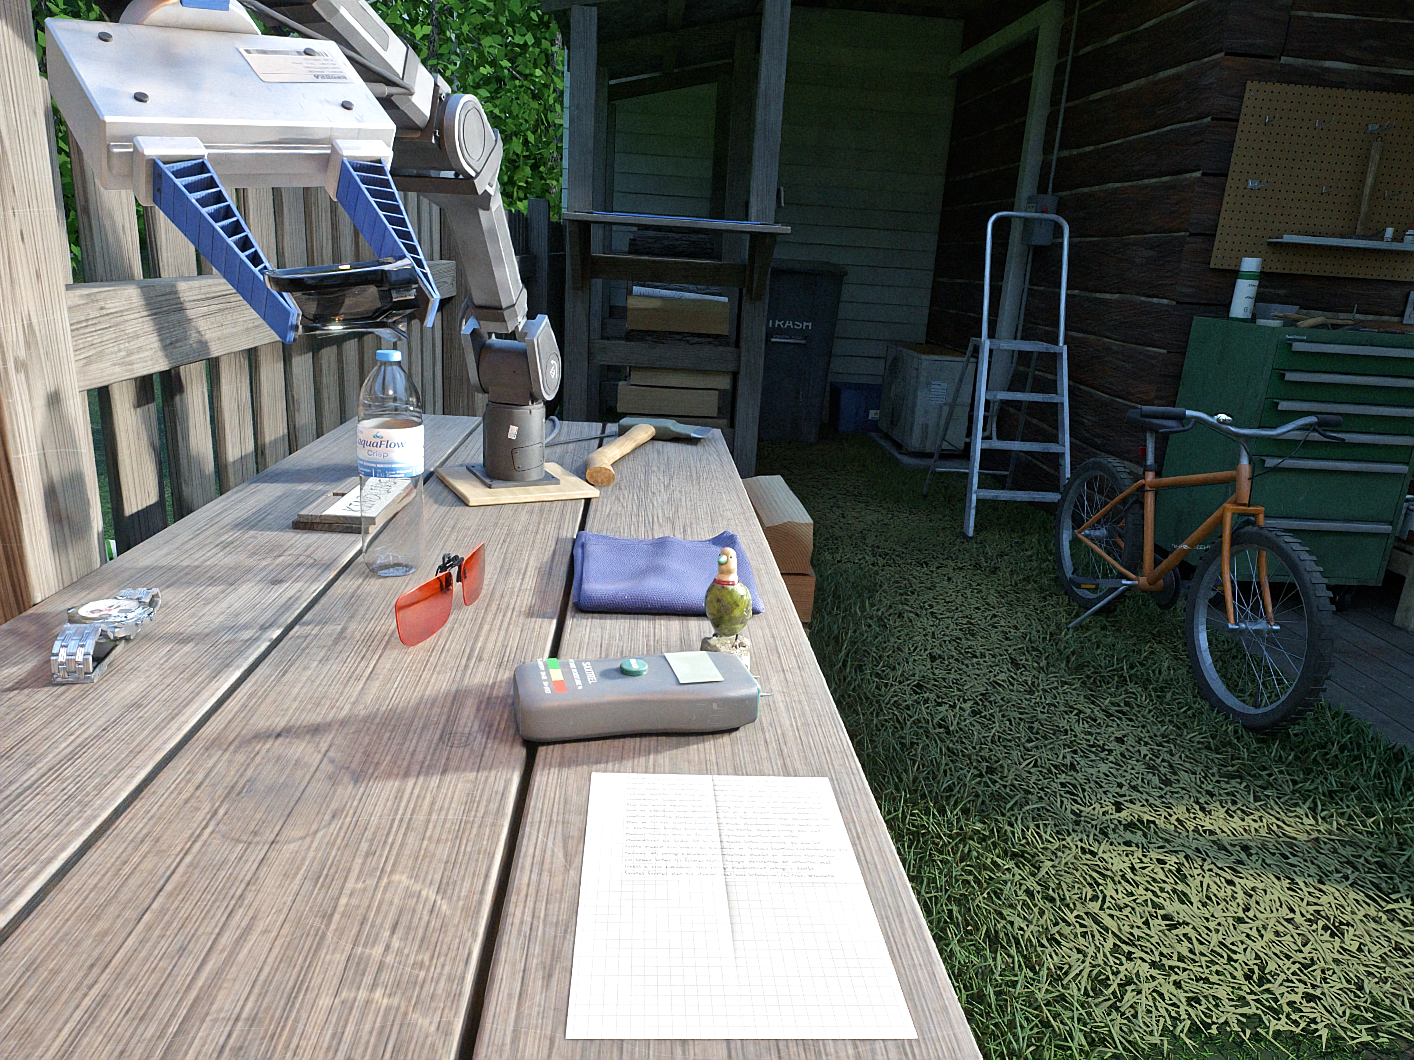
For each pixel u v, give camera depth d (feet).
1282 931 5.435
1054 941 5.407
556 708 1.713
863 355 20.788
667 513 3.317
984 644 9.312
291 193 4.516
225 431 3.918
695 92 19.064
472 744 1.728
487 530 2.995
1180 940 5.479
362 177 1.592
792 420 18.784
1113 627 10.318
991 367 16.220
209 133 1.483
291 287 1.144
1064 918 5.605
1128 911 5.541
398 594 2.420
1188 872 5.943
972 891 5.538
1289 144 10.651
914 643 9.536
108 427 3.081
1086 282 13.403
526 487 3.423
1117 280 12.483
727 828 1.523
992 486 16.084
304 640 2.116
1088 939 5.440
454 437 4.339
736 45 14.721
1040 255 14.956
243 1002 1.123
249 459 4.153
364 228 1.596
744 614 2.064
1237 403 10.231
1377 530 10.280
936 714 7.822
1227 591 7.868
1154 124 11.724
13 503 2.156
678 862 1.431
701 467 4.055
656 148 19.319
